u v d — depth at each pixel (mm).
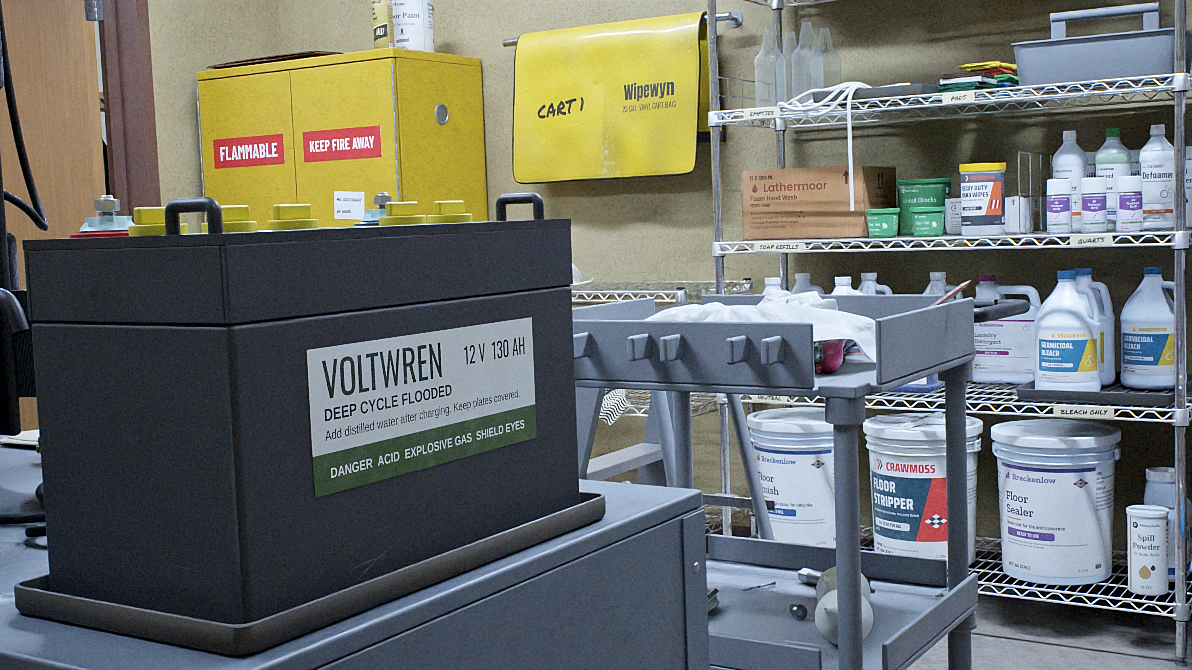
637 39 4267
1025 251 3798
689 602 1096
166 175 4791
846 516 1557
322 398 788
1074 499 3357
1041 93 3263
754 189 3842
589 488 1138
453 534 891
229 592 748
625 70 4301
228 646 727
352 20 5034
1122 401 3256
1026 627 3548
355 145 4457
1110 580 3419
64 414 811
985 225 3416
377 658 788
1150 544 3266
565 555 949
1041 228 3513
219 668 711
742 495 4343
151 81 4731
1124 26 3608
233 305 731
